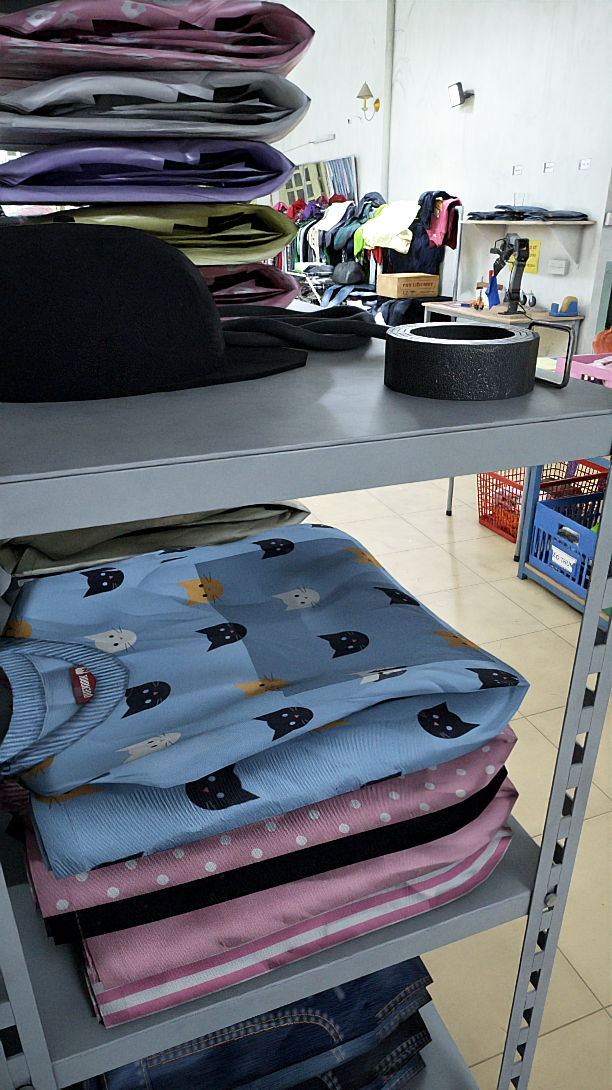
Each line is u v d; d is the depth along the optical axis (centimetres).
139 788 43.6
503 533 340.9
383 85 667.7
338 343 57.1
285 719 46.5
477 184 572.5
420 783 49.8
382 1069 72.3
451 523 357.4
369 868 52.6
